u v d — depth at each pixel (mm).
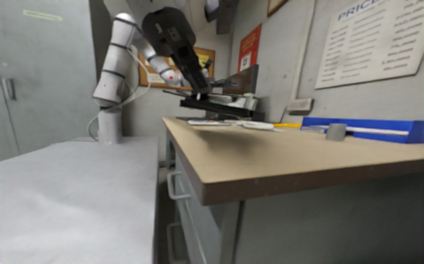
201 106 181
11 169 393
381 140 335
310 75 761
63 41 843
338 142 291
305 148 221
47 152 556
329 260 226
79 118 956
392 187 229
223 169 123
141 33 683
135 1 211
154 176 385
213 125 576
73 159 490
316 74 732
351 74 592
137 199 282
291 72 870
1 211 235
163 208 954
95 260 165
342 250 231
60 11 809
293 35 854
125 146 699
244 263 166
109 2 1191
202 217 213
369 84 549
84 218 227
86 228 208
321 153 193
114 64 634
